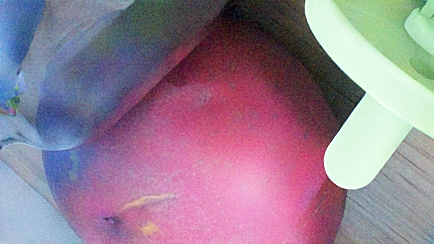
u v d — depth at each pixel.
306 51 0.215
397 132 0.150
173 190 0.183
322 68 0.215
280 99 0.190
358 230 0.267
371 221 0.256
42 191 0.584
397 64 0.128
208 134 0.182
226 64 0.188
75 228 0.205
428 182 0.217
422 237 0.241
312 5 0.141
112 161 0.186
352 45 0.130
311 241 0.204
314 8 0.140
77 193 0.194
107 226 0.197
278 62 0.196
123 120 0.186
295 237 0.198
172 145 0.182
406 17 0.150
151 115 0.183
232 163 0.183
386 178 0.231
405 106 0.127
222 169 0.182
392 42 0.135
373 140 0.151
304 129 0.193
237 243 0.191
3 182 0.606
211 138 0.182
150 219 0.187
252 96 0.186
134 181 0.185
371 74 0.128
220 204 0.185
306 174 0.194
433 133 0.128
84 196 0.193
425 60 0.136
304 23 0.206
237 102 0.184
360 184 0.157
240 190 0.185
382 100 0.128
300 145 0.191
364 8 0.142
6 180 0.607
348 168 0.154
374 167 0.154
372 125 0.150
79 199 0.195
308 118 0.195
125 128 0.185
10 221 0.592
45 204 0.599
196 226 0.186
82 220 0.199
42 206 0.599
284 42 0.219
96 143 0.188
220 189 0.183
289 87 0.194
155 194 0.184
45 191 0.577
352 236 0.274
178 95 0.183
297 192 0.193
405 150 0.214
